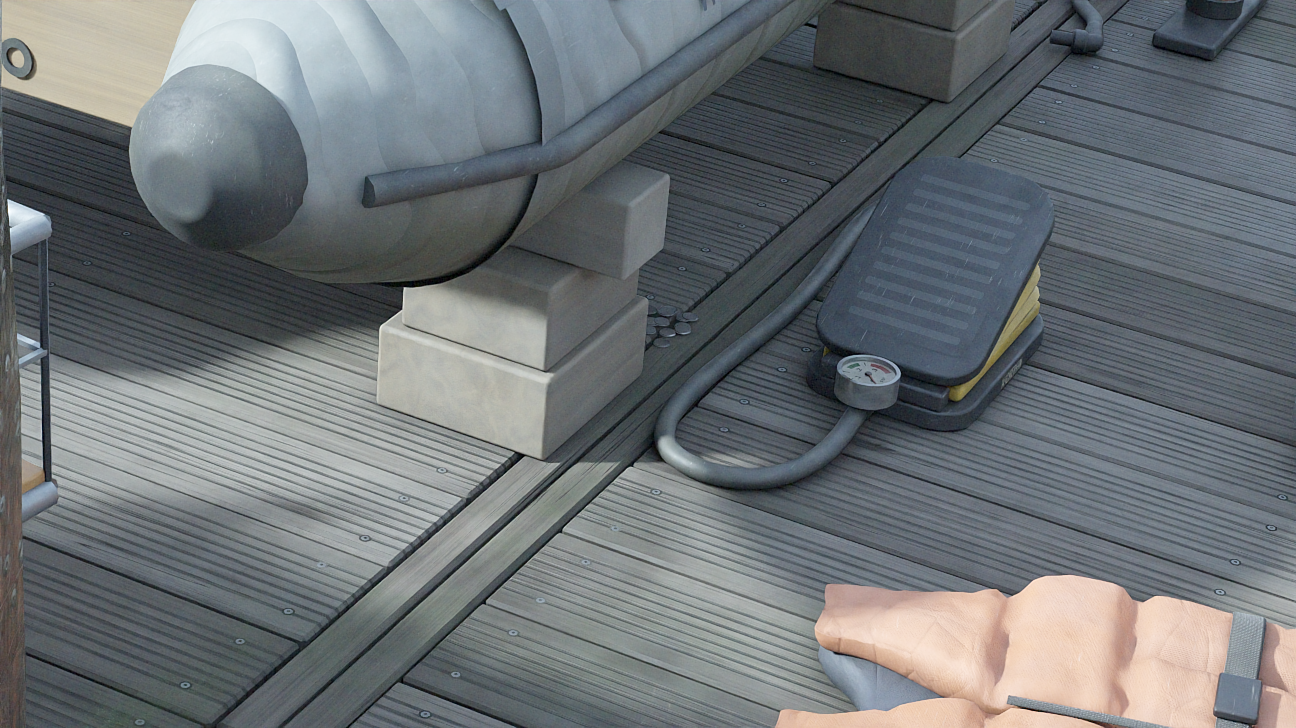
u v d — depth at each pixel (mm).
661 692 2538
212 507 2742
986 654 2488
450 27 2360
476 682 2528
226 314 3079
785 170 3522
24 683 1130
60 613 2568
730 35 2693
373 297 3145
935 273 3041
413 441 2881
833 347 3010
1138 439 3009
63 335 3011
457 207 2399
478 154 2383
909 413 2986
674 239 3329
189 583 2626
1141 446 2996
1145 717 2437
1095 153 3644
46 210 3258
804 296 3187
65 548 2662
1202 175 3611
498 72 2383
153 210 2306
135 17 2728
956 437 2979
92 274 3133
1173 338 3216
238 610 2594
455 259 2480
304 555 2682
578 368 2871
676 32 2619
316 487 2790
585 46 2470
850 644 2535
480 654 2566
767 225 3382
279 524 2730
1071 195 3534
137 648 2531
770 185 3481
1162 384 3117
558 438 2877
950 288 3027
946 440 2971
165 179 2264
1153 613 2570
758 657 2599
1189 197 3550
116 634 2546
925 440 2968
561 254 2829
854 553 2765
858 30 3756
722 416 2978
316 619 2592
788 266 3301
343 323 3083
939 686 2490
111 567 2642
